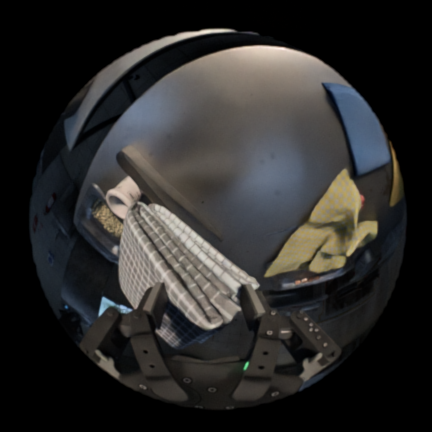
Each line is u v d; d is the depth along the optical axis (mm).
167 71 451
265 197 197
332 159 124
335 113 73
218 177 186
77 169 1160
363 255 244
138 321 52
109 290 1824
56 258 815
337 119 78
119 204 203
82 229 476
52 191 810
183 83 91
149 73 427
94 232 364
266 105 103
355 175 116
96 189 178
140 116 122
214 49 282
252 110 112
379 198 115
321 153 125
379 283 639
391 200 79
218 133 140
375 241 204
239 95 100
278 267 308
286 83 72
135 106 109
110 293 1817
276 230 244
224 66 70
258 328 59
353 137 78
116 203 197
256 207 213
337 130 90
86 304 834
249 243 286
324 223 194
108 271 1423
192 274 112
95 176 204
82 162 1072
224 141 147
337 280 1030
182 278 104
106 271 1391
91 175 203
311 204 187
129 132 139
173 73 77
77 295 752
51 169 635
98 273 1252
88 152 967
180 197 213
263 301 86
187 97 107
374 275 680
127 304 2079
